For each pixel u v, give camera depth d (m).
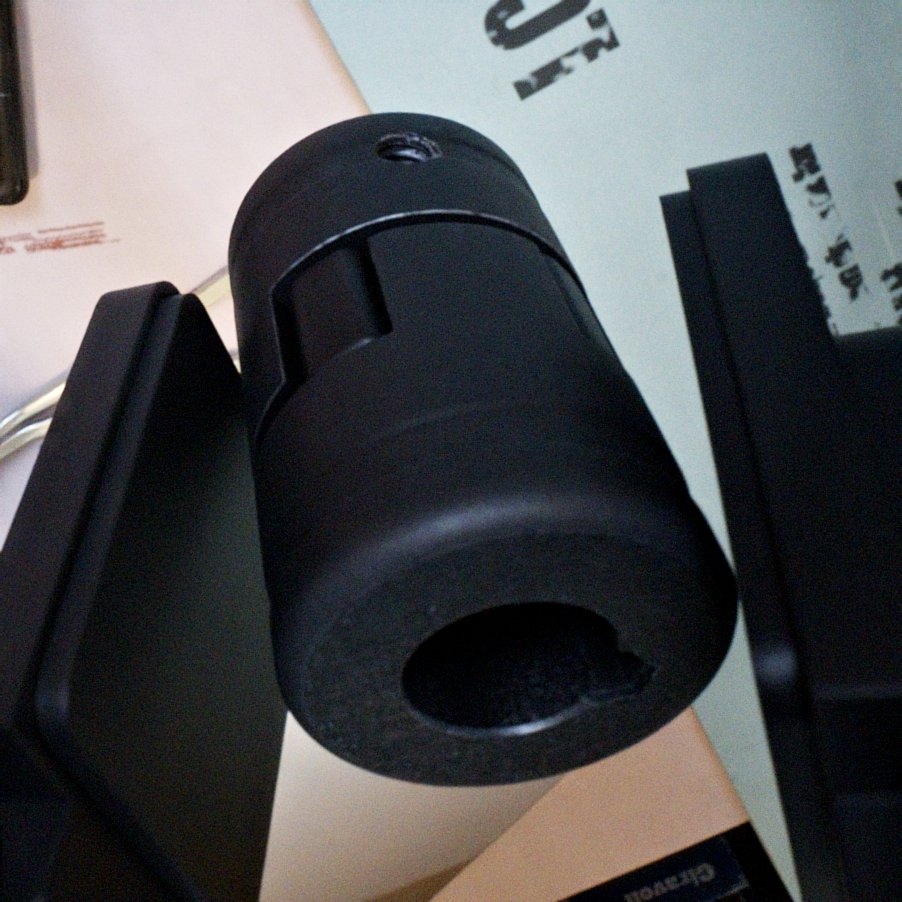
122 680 0.068
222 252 0.335
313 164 0.092
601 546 0.059
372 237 0.081
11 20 0.302
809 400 0.054
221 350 0.092
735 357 0.059
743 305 0.061
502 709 0.069
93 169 0.327
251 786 0.080
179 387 0.084
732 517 0.053
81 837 0.064
